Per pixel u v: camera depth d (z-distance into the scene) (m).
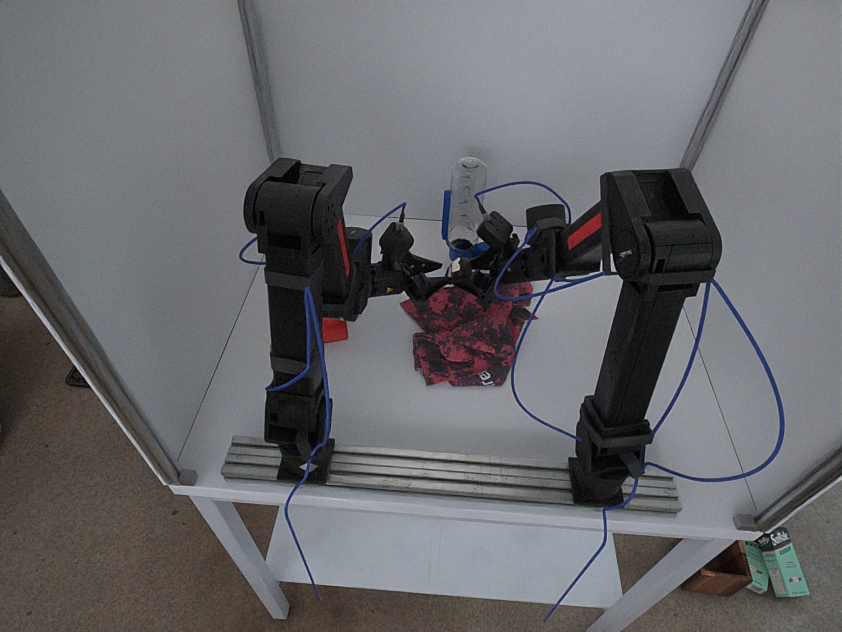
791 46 0.766
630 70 0.940
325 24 0.919
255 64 0.963
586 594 1.219
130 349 0.648
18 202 0.460
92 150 0.551
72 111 0.518
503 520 0.774
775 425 0.742
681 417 0.873
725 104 0.942
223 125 0.866
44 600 1.377
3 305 2.069
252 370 0.908
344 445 0.784
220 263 0.895
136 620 1.354
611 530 0.799
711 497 0.780
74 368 1.866
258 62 0.955
